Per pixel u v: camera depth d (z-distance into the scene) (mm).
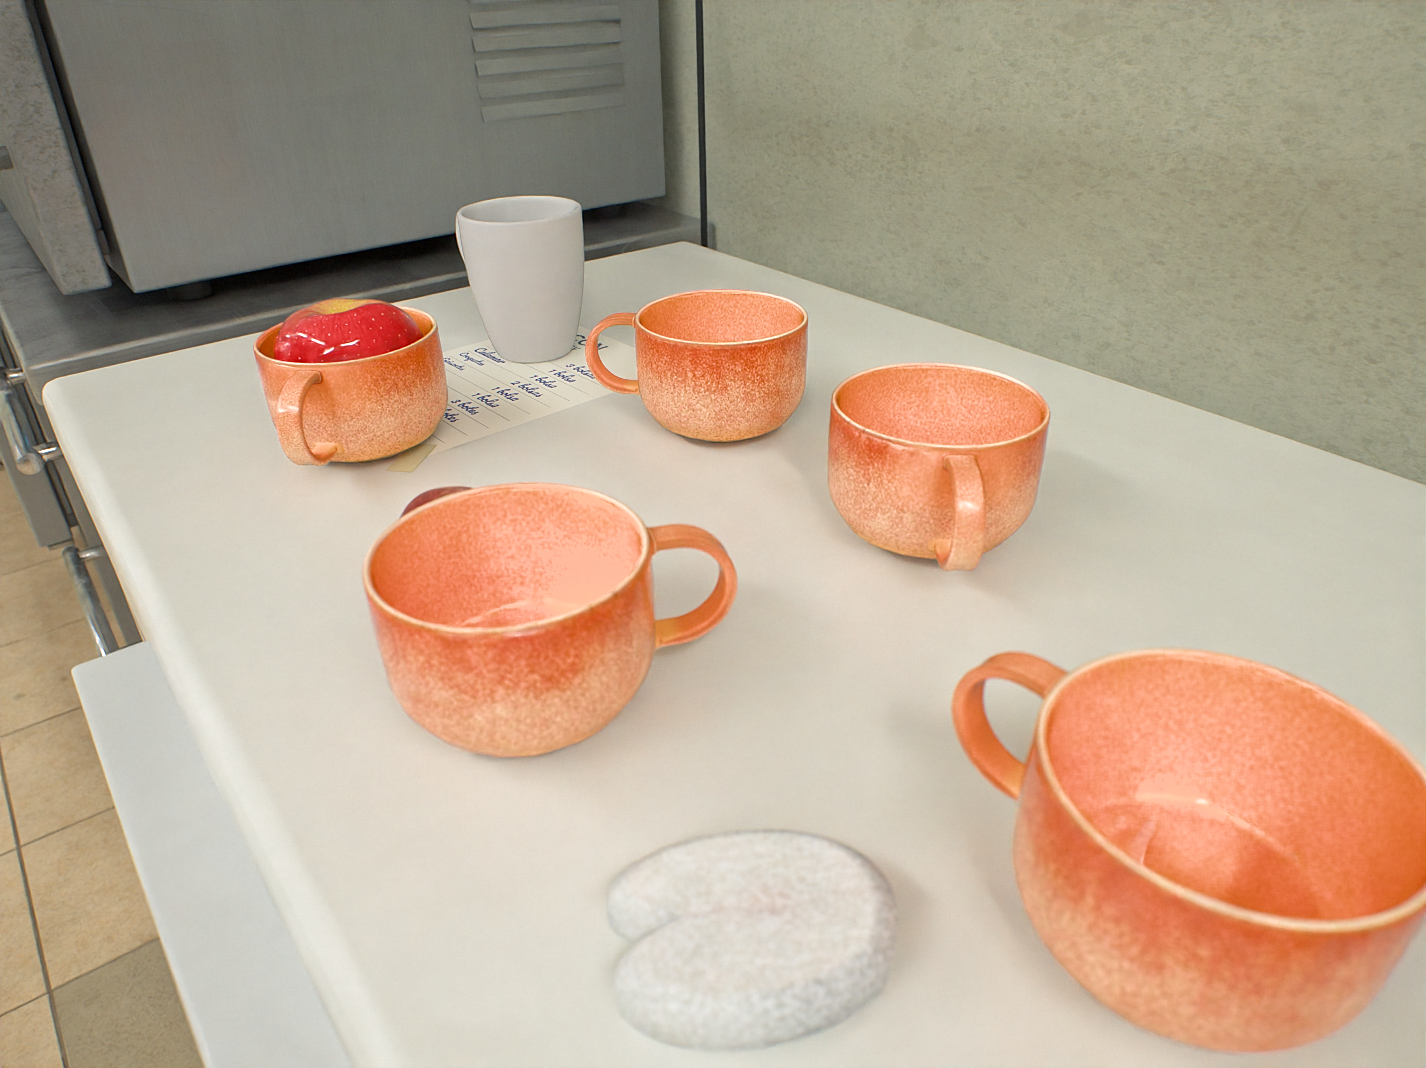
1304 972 212
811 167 925
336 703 379
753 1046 253
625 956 261
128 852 1403
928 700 377
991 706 373
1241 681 286
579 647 315
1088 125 694
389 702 379
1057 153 721
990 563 460
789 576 453
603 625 319
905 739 358
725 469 547
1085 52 677
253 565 466
